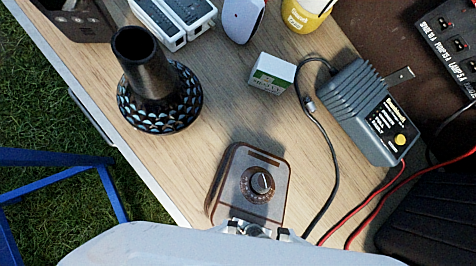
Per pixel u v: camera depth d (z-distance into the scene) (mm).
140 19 291
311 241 313
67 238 825
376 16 336
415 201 344
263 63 280
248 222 215
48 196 832
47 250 803
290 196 316
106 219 869
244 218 233
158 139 282
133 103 214
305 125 344
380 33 346
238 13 270
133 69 153
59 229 791
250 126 319
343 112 323
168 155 281
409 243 288
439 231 275
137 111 218
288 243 132
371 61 388
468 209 276
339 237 326
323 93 330
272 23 360
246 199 242
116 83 280
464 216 271
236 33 302
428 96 348
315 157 338
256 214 238
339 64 383
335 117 344
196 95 251
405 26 313
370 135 313
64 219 831
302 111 346
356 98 315
